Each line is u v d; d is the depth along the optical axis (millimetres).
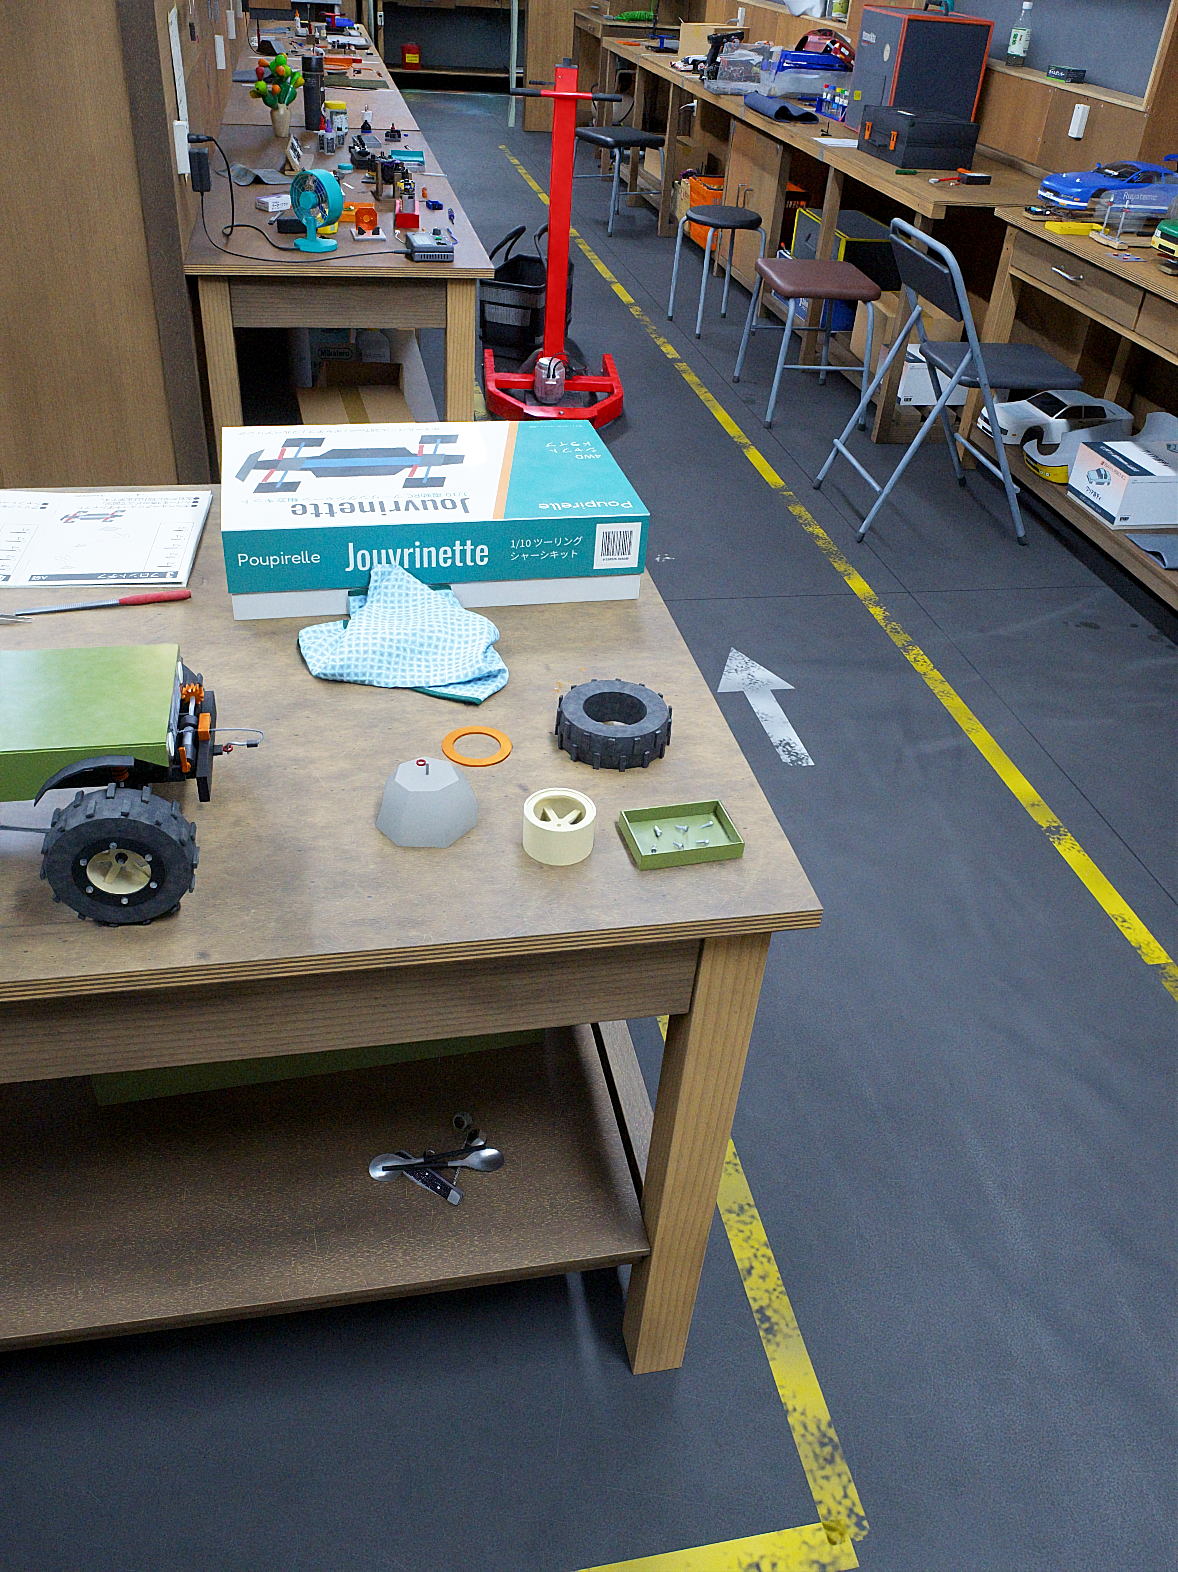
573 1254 1276
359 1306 1478
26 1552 1232
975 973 2023
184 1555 1241
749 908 992
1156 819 2412
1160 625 3102
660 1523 1299
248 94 4347
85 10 2130
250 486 1341
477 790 1096
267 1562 1242
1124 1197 1679
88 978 887
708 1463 1354
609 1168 1366
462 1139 1384
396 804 1023
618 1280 1529
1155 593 3254
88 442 2571
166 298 2426
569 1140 1393
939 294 3090
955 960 2045
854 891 2172
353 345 3692
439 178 3283
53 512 1495
